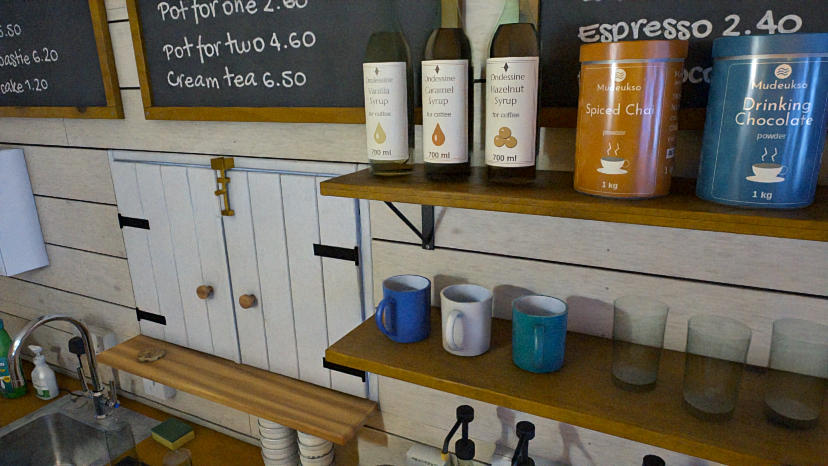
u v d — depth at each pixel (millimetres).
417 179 838
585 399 748
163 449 1442
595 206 656
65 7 1318
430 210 1008
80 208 1536
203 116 1189
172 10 1161
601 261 892
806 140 578
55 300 1736
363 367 875
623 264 877
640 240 855
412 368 839
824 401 663
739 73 587
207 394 1258
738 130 598
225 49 1123
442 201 750
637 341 900
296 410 1179
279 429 1203
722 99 610
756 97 579
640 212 634
